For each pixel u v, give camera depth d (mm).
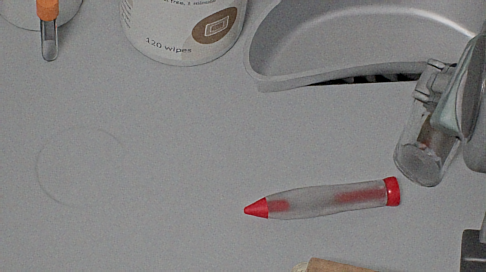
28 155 1009
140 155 1019
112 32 1078
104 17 1085
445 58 1048
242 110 1051
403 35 1106
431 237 1009
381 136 1053
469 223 1019
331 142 1045
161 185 1007
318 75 1045
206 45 1043
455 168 1044
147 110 1042
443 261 999
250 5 1108
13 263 960
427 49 1101
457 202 1028
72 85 1046
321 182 1024
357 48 1094
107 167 1011
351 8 1111
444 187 1034
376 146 1047
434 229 1013
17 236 972
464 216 1022
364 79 1078
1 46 1059
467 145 548
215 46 1051
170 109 1044
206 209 1001
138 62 1065
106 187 1001
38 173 1001
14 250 965
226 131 1039
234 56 1078
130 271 967
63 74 1051
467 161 544
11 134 1017
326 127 1052
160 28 1022
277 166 1028
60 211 986
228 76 1067
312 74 1025
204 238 988
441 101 663
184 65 1062
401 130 1058
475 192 1035
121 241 979
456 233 1013
